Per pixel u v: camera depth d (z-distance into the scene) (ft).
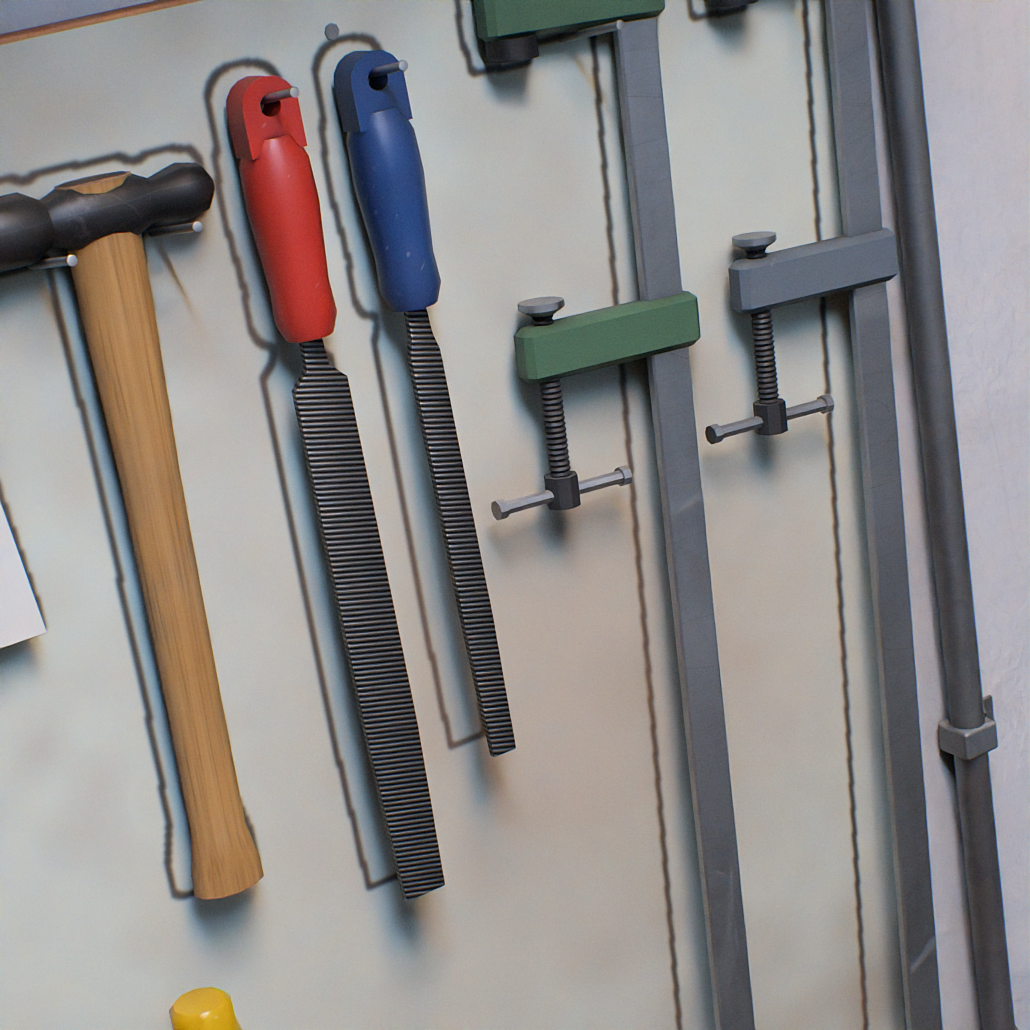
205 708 3.125
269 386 3.165
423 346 3.189
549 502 3.361
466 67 3.225
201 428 3.125
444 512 3.245
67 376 3.011
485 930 3.539
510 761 3.500
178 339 3.081
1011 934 4.236
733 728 3.715
